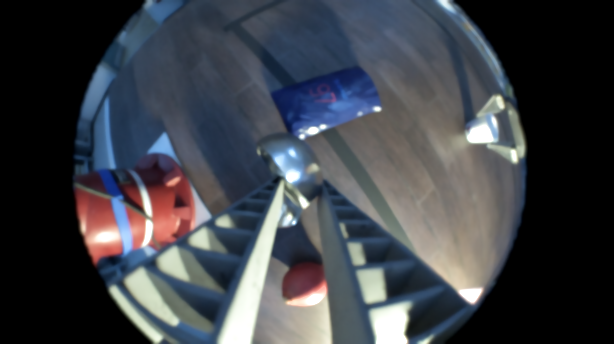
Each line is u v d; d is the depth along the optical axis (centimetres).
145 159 28.2
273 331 28.1
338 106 26.3
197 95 30.4
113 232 12.3
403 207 29.0
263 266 5.2
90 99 82.2
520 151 8.8
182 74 30.8
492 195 28.5
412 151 29.4
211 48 30.9
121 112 30.9
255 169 29.6
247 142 29.8
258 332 28.1
